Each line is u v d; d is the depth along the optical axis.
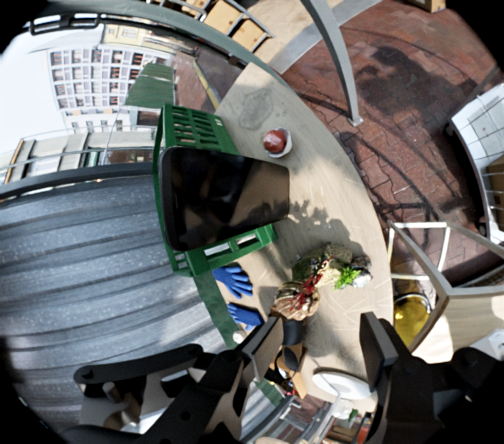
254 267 0.316
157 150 0.330
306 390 0.200
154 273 0.409
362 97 0.477
